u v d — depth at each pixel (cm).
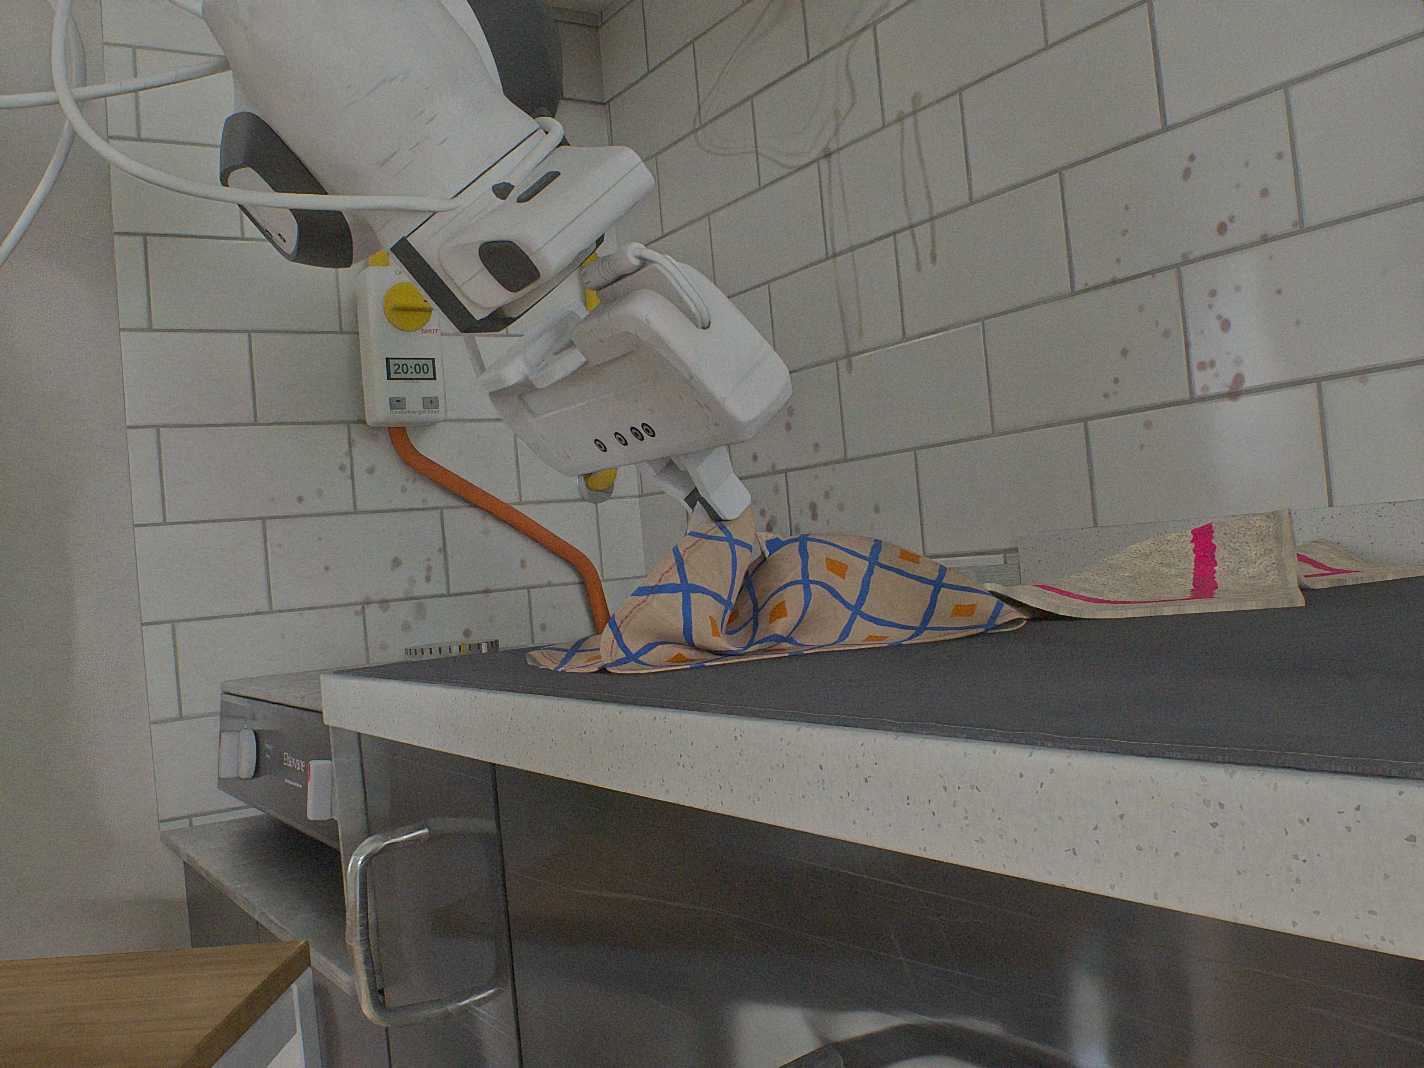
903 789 31.8
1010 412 106.8
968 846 30.0
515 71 62.0
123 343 127.7
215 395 132.4
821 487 128.8
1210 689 33.9
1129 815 26.0
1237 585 68.3
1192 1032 27.3
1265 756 24.0
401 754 69.2
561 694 48.9
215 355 132.7
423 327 133.5
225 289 133.6
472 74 52.8
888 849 32.6
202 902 121.1
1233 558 70.0
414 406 132.5
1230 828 24.0
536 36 62.1
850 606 61.2
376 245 61.7
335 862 106.1
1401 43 77.1
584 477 155.2
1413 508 78.1
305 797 101.0
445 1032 66.5
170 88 131.6
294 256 60.1
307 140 52.3
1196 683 35.4
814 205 126.8
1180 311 92.2
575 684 52.3
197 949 73.5
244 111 56.3
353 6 49.8
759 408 51.5
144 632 127.2
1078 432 100.9
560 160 53.3
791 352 131.5
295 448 136.7
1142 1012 28.4
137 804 126.6
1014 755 28.6
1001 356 107.2
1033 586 66.7
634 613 55.9
